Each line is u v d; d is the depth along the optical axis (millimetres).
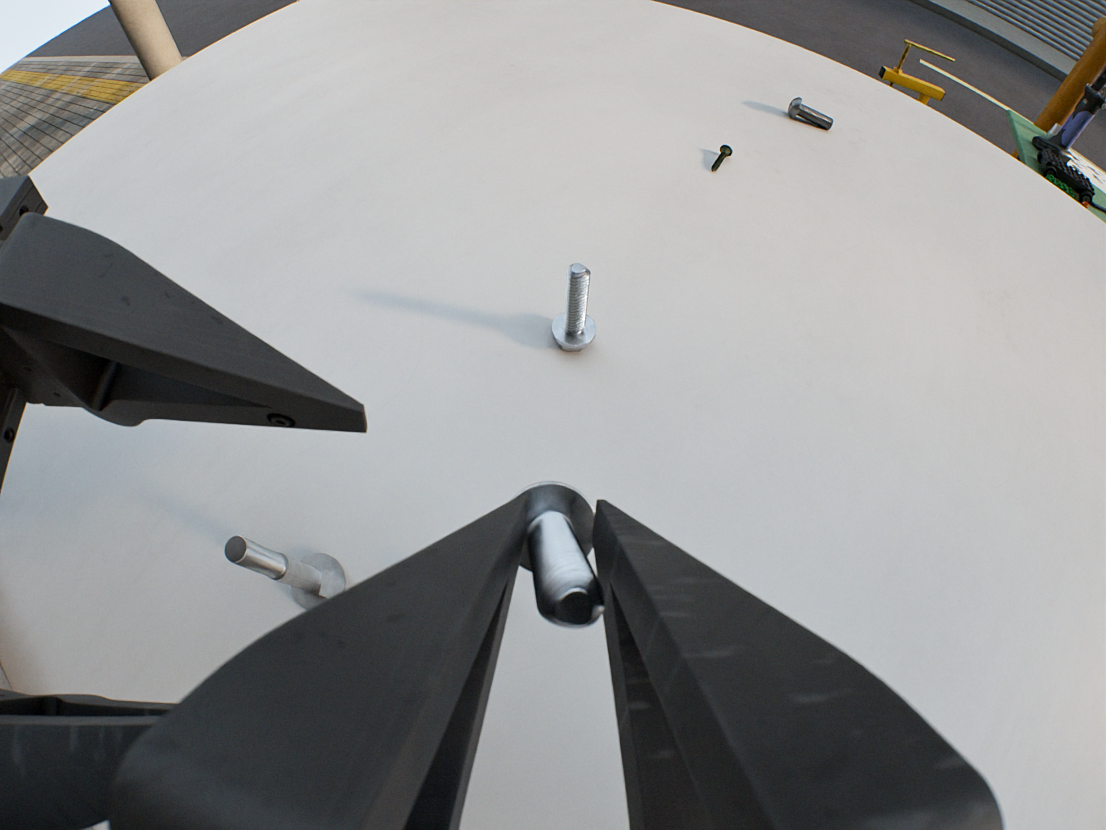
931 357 233
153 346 65
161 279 68
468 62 393
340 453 212
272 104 380
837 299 250
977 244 284
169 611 177
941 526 189
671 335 238
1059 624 159
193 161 342
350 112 355
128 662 165
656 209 282
